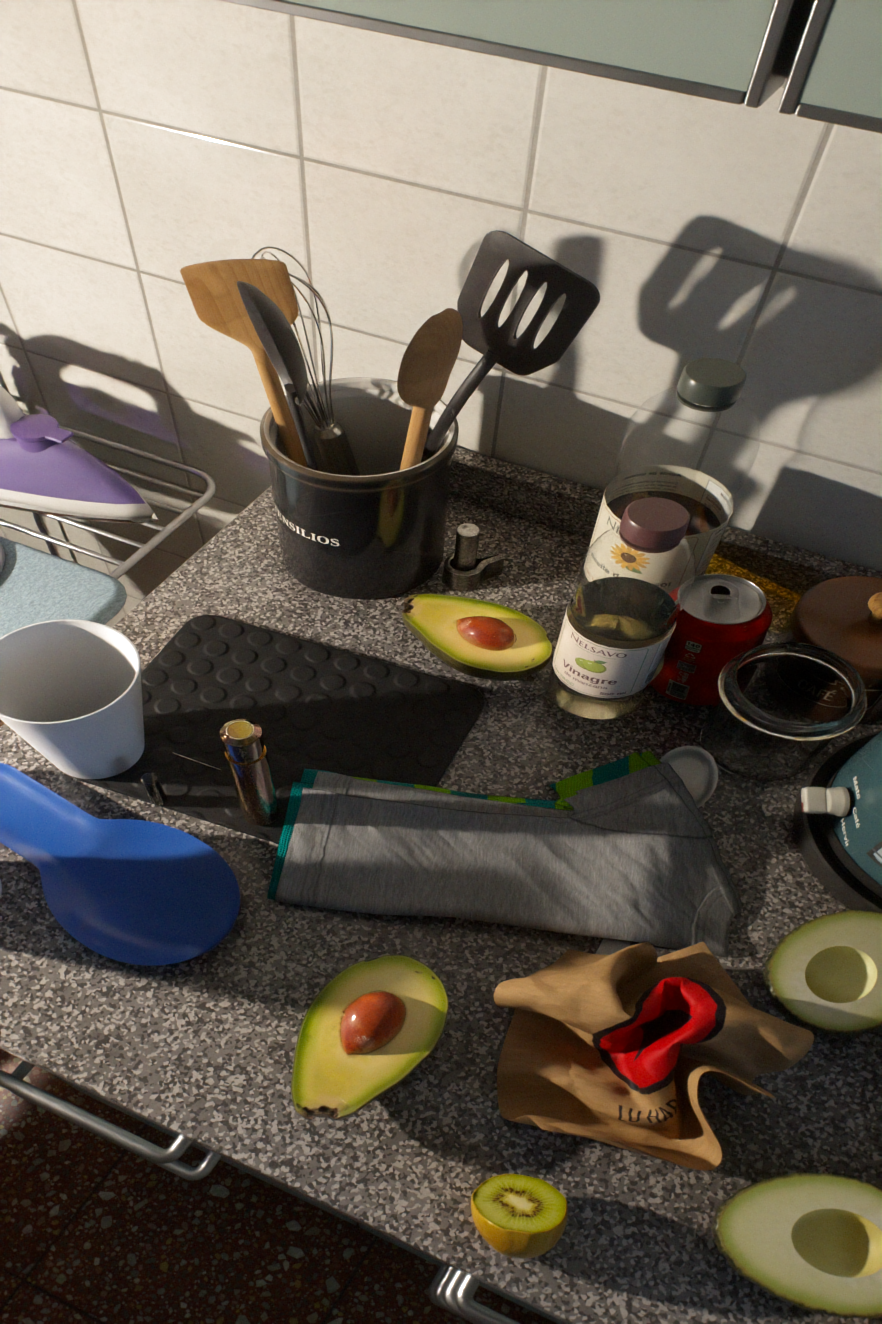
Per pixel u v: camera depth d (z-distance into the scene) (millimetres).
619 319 740
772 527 843
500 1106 615
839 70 260
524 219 706
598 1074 615
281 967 668
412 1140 606
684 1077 596
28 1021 643
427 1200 587
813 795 684
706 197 642
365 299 820
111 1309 1277
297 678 805
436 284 780
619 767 758
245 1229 1333
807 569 834
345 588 846
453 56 634
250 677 805
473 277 663
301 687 800
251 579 872
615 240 691
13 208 897
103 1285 1292
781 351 709
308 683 802
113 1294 1286
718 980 651
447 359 647
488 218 716
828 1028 618
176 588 865
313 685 801
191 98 734
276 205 781
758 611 724
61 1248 1316
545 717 792
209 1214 1343
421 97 664
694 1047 614
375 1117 613
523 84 631
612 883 693
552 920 674
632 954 633
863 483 771
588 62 283
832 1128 615
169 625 840
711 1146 582
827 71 261
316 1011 615
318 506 763
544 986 615
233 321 687
